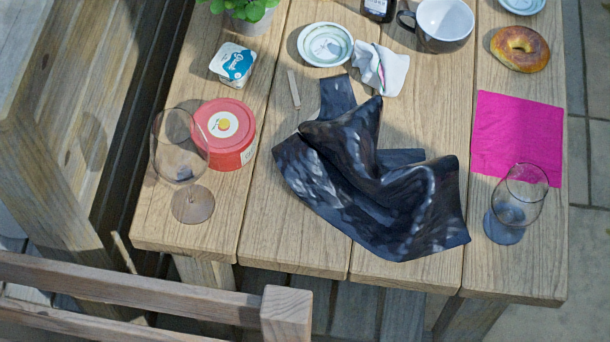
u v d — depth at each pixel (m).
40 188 0.964
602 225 2.056
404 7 1.381
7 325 1.912
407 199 1.149
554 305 1.143
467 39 1.287
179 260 1.361
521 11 1.369
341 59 1.307
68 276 0.977
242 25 1.309
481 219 1.182
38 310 1.194
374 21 1.365
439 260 1.150
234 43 1.340
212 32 1.351
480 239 1.166
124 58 1.405
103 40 1.269
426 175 1.111
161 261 1.898
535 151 1.235
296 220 1.180
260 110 1.274
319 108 1.276
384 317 1.670
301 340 0.982
